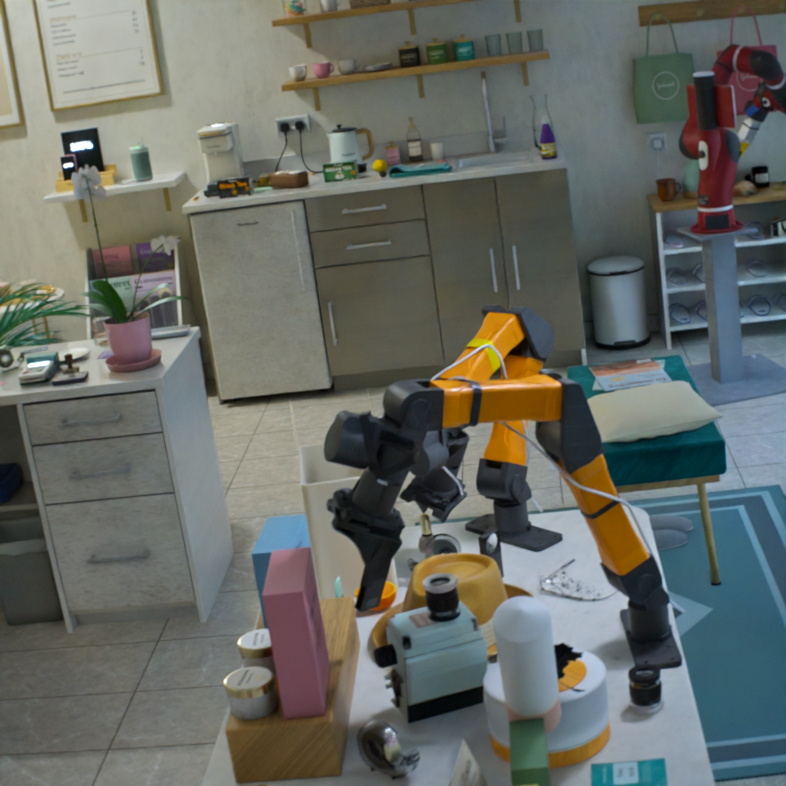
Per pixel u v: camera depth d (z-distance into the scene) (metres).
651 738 1.978
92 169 4.192
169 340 4.472
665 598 2.195
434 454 2.475
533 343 2.639
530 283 6.113
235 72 6.402
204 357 6.821
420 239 6.086
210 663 4.043
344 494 2.058
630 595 2.180
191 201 6.183
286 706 1.979
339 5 6.284
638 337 6.415
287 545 2.162
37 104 6.496
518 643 1.733
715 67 5.699
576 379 4.624
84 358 4.402
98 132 6.455
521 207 6.017
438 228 6.065
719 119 5.451
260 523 5.013
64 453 4.165
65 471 4.183
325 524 2.509
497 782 1.928
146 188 6.345
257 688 1.980
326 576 2.537
